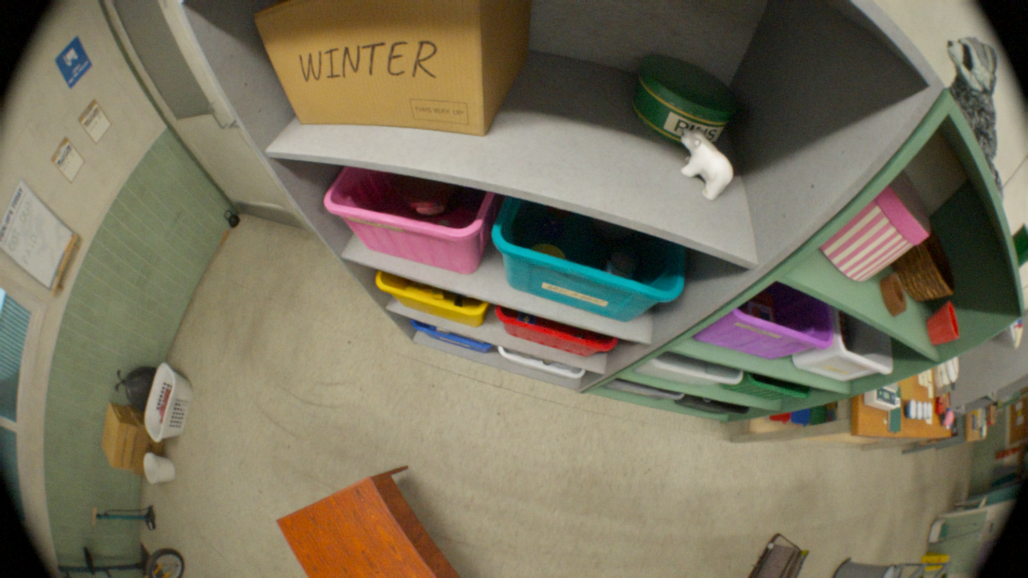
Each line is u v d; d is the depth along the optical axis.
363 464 1.339
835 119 0.203
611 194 0.402
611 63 0.566
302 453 1.325
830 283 0.360
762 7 0.309
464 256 0.695
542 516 1.274
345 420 1.427
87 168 0.506
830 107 0.208
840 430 0.691
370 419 1.441
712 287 0.494
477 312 0.949
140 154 0.905
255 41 0.306
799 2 0.207
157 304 1.323
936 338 0.284
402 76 0.363
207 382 1.415
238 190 1.659
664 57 0.449
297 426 1.385
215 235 1.807
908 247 0.241
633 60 0.542
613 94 0.517
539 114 0.474
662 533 1.211
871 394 0.595
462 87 0.368
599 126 0.467
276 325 1.621
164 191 1.208
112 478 0.655
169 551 0.680
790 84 0.285
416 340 1.552
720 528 1.189
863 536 0.893
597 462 1.390
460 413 1.482
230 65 0.286
